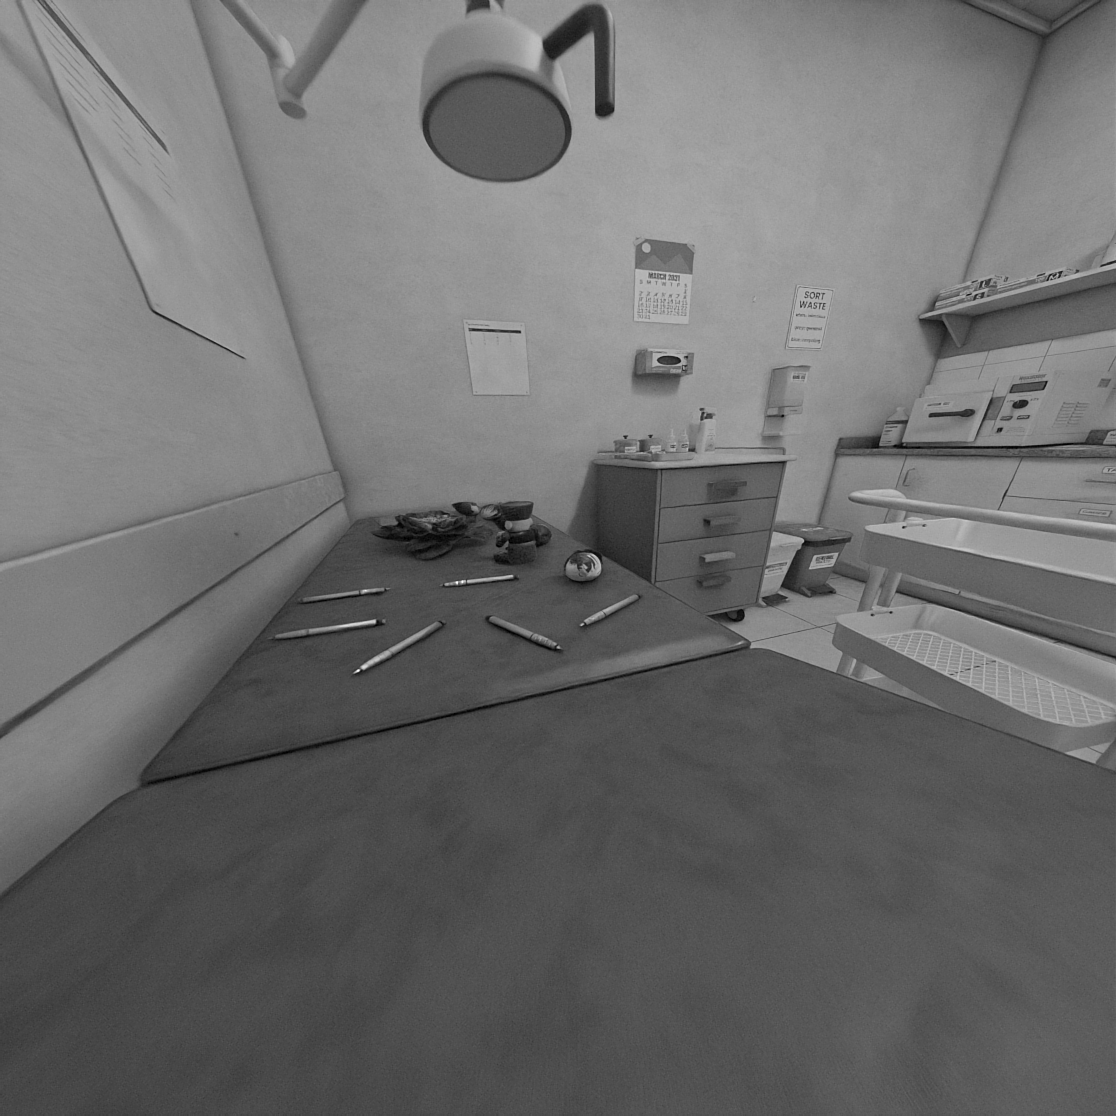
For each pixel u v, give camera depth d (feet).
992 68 4.889
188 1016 0.460
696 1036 0.402
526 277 4.255
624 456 4.970
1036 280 4.978
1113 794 0.646
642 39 3.762
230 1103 0.384
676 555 4.502
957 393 5.188
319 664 1.464
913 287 5.819
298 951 0.523
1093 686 2.262
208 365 2.028
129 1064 0.422
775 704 1.033
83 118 1.443
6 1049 0.444
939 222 5.520
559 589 2.139
